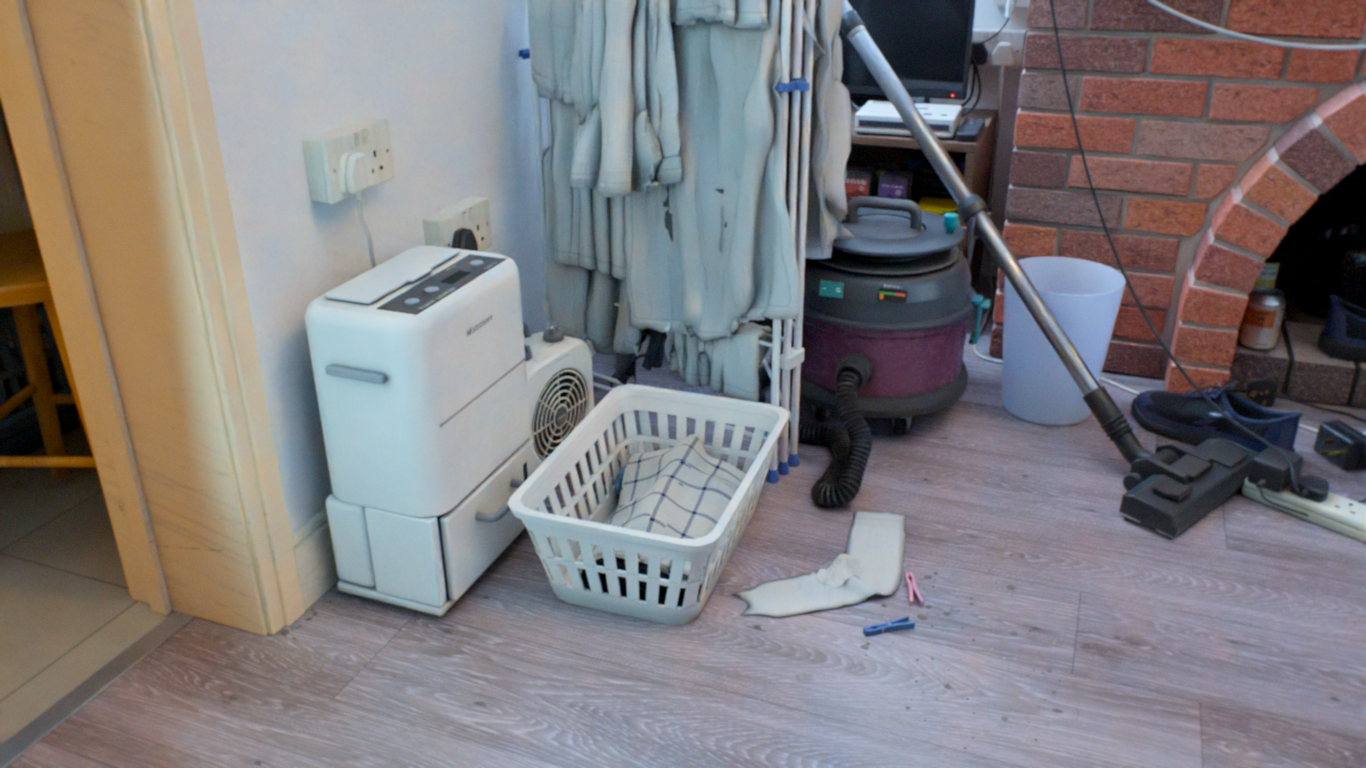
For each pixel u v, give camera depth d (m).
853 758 1.318
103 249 1.358
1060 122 2.132
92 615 1.591
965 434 2.055
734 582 1.643
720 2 1.608
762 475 1.753
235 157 1.360
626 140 1.729
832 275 1.923
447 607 1.564
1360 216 2.265
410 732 1.367
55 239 1.383
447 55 1.752
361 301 1.428
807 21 1.635
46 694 1.439
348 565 1.583
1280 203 1.960
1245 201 1.986
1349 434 1.913
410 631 1.548
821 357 1.979
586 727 1.371
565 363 1.858
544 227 2.028
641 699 1.416
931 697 1.412
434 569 1.522
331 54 1.497
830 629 1.539
